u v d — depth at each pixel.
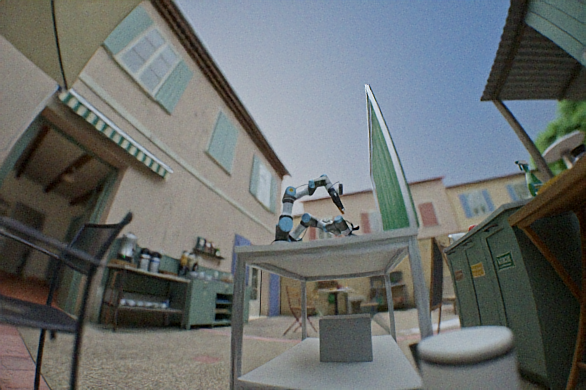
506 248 0.763
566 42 0.664
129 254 2.274
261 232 6.951
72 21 0.930
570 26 0.582
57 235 4.332
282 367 0.845
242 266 0.925
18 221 3.741
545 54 1.120
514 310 0.665
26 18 0.747
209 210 4.631
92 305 1.823
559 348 0.393
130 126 2.869
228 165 5.638
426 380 0.362
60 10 0.865
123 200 2.634
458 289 1.343
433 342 0.424
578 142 1.732
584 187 0.320
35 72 1.381
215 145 5.171
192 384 0.915
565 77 1.186
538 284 0.553
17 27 0.744
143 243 2.845
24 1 0.648
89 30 1.007
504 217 0.765
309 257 0.850
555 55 1.074
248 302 4.307
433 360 0.362
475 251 1.082
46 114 1.684
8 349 0.461
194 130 4.497
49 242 0.325
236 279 0.898
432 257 1.805
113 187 2.694
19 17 0.702
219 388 0.922
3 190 2.938
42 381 0.411
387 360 0.830
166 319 2.769
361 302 6.339
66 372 0.574
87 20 0.943
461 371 0.298
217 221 4.842
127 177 2.752
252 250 0.935
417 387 0.491
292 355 1.066
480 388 0.256
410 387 0.503
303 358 1.001
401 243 0.756
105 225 0.741
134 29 2.795
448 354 0.336
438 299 1.856
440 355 0.350
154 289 2.724
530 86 1.465
